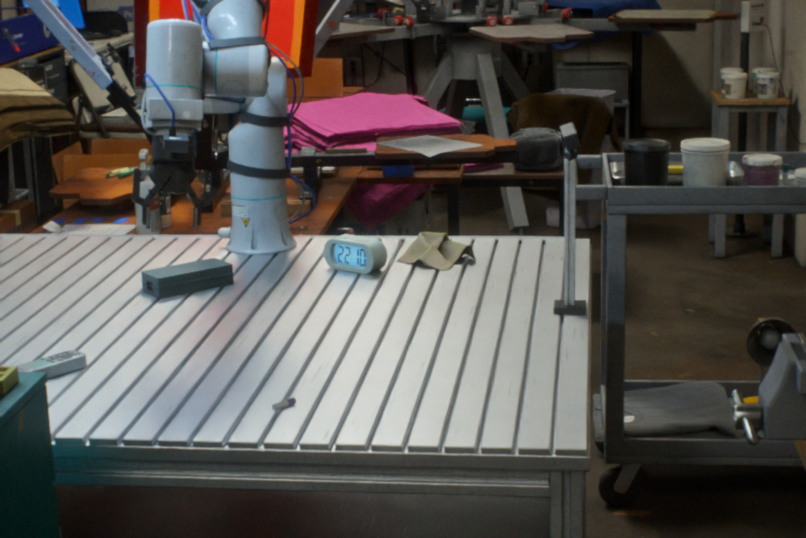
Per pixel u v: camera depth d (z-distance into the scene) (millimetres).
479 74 6876
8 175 5782
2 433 1935
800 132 6129
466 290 2999
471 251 3229
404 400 2373
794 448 3689
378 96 5819
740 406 1724
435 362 2556
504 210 7273
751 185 3599
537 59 9466
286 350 2683
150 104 2612
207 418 2345
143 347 2680
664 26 6692
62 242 3494
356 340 2690
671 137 9174
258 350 2647
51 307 2952
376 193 5261
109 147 6095
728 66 7390
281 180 3338
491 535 3120
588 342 2684
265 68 2751
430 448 2182
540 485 2188
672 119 9520
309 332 2745
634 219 7014
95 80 4199
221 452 2225
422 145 4616
